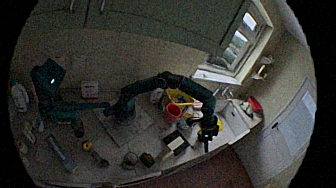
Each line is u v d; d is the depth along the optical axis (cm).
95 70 70.6
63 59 54.0
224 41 49.7
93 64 67.1
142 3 29.1
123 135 65.8
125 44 66.8
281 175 101.3
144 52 75.7
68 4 19.7
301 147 80.3
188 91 44.4
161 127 81.2
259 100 172.1
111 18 28.6
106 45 62.4
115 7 27.2
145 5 29.9
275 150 131.1
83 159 47.0
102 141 58.8
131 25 32.6
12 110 35.0
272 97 148.9
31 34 31.5
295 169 75.8
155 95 89.1
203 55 96.3
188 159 69.8
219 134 95.9
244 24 101.2
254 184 148.6
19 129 31.9
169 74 47.6
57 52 50.0
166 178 135.1
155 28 36.1
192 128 90.5
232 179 156.5
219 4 35.5
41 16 16.1
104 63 70.0
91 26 27.6
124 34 62.1
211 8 36.3
